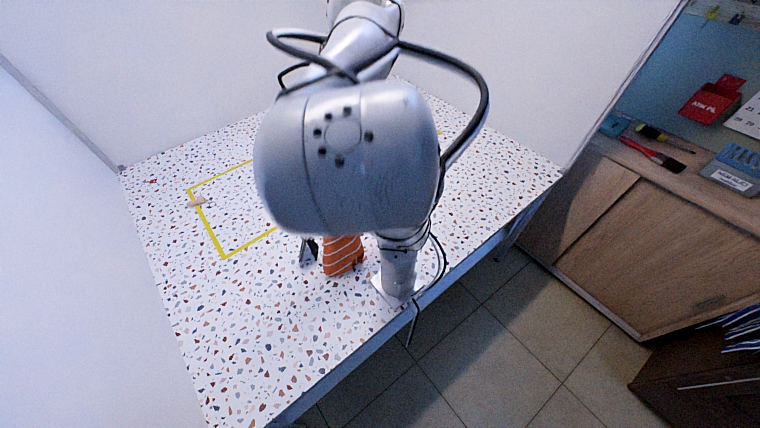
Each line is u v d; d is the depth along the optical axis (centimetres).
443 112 135.3
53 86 90.9
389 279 72.3
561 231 138.5
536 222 148.1
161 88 108.7
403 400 128.0
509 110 116.2
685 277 107.1
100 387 44.2
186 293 83.9
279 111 15.5
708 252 97.5
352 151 13.9
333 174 14.3
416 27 130.6
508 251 172.1
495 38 105.5
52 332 42.4
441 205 101.4
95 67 94.1
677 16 68.0
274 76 132.7
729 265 94.8
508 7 96.7
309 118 14.5
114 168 114.1
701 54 94.1
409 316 127.0
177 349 73.4
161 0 94.0
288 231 17.1
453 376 133.2
